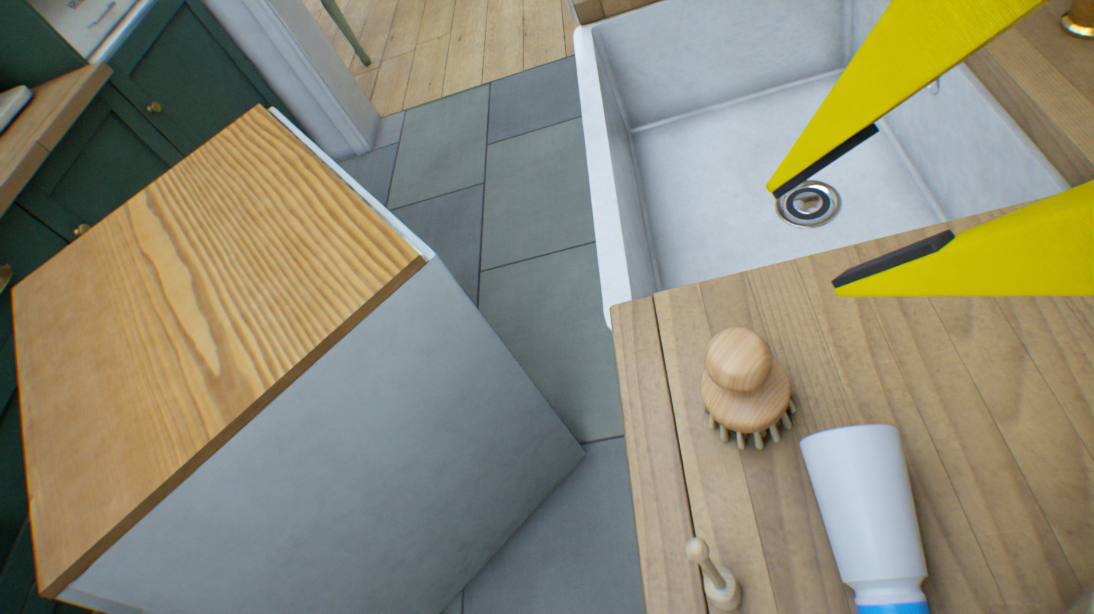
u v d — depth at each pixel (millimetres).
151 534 790
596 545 1308
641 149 1089
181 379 886
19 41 1543
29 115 1498
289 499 918
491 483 1242
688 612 398
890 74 104
